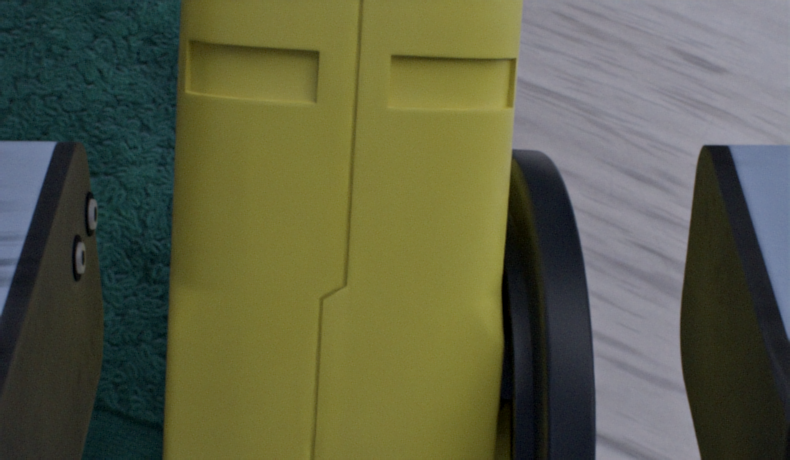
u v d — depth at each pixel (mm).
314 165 182
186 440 189
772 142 292
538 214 197
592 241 283
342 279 185
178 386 188
